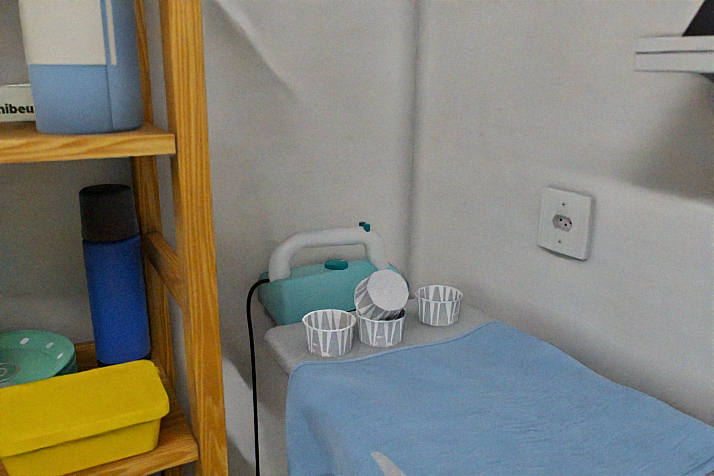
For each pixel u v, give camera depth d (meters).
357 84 1.062
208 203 0.618
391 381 0.753
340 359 0.813
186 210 0.609
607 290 0.786
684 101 0.660
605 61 0.745
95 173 0.889
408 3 1.071
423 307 0.925
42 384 0.689
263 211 1.037
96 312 0.822
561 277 0.855
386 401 0.694
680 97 0.664
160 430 0.714
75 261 0.907
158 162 0.930
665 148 0.688
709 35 0.525
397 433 0.639
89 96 0.565
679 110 0.667
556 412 0.690
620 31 0.720
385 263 1.047
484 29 0.932
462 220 1.043
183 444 0.688
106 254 0.794
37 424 0.615
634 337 0.758
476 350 0.840
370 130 1.099
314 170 1.064
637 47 0.551
